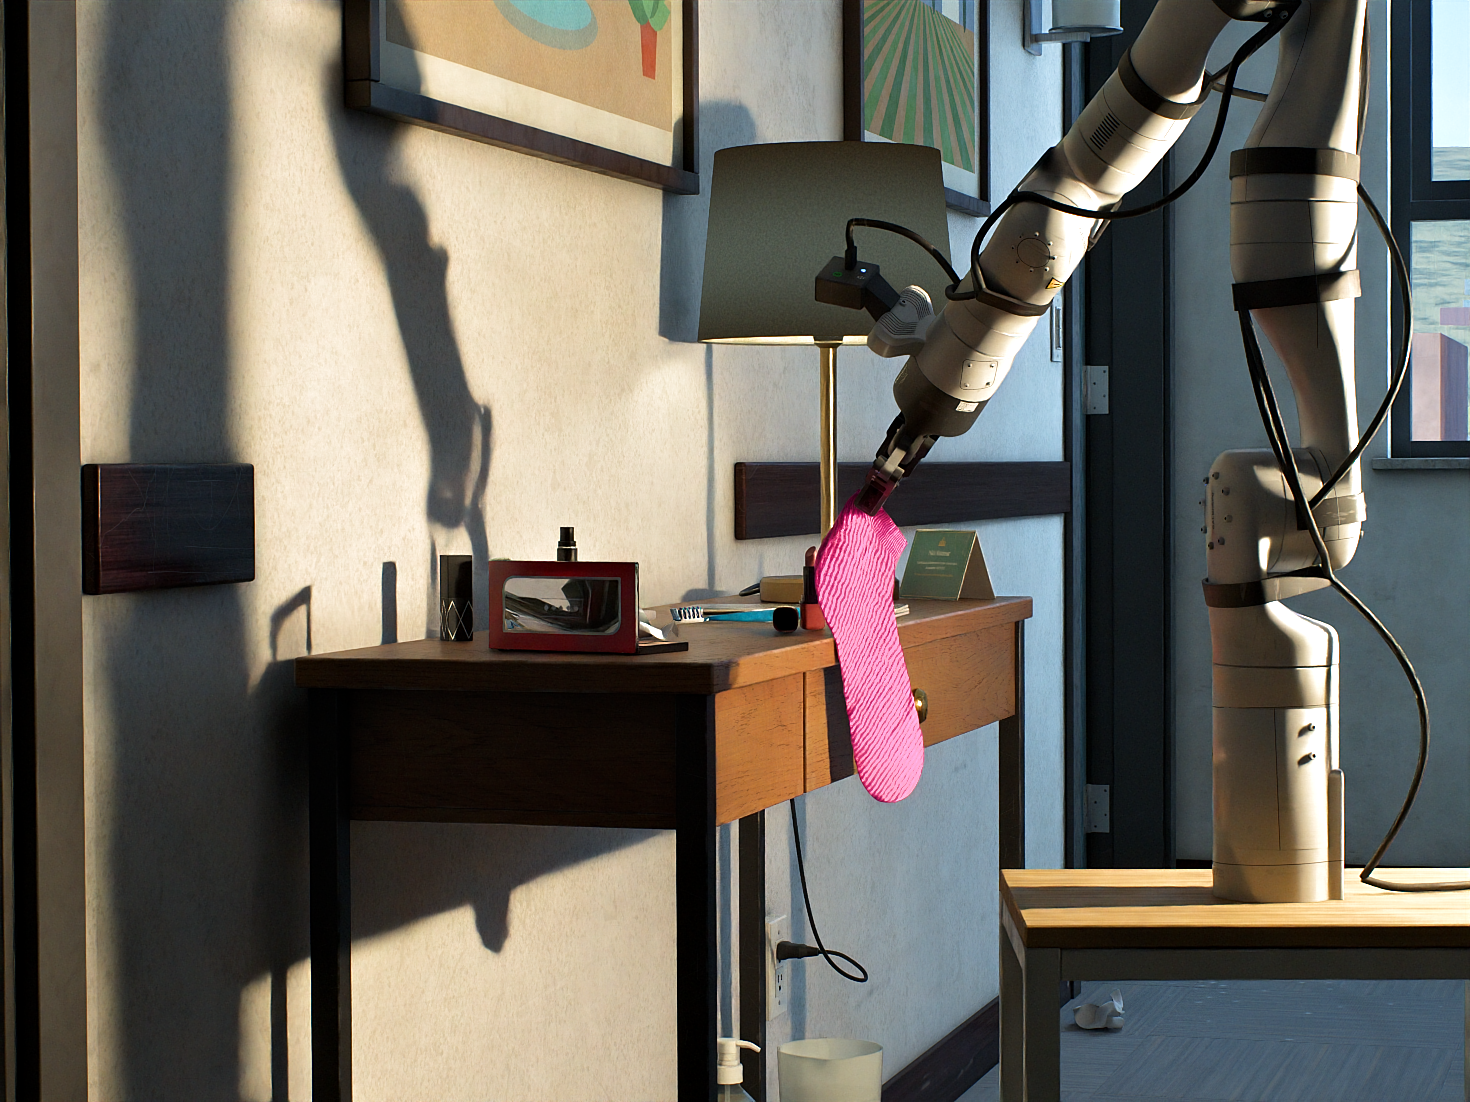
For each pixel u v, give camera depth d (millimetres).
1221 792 2331
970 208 4741
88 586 2170
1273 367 6699
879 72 4255
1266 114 2328
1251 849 2310
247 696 2423
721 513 3608
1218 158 6720
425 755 2457
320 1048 2466
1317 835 2310
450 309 2818
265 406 2453
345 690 2469
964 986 4826
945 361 2579
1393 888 2349
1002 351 2566
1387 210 6622
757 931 3573
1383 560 6644
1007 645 3442
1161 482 6611
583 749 2420
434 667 2421
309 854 2533
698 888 2373
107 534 2179
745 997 3580
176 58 2306
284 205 2485
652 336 3367
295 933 2508
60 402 2111
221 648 2380
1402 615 6636
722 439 3611
